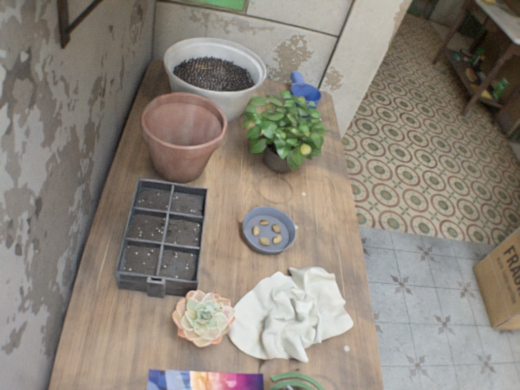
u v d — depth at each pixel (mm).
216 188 756
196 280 580
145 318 565
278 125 760
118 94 721
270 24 965
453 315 1738
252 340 581
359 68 1047
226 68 904
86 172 591
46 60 358
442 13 4301
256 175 802
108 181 705
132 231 607
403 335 1614
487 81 2706
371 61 1028
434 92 3115
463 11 3040
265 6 925
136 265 575
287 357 577
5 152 309
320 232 748
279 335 552
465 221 2178
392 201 2125
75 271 599
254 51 1030
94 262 600
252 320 598
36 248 416
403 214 2082
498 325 1759
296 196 792
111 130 718
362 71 1055
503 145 2886
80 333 525
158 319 569
